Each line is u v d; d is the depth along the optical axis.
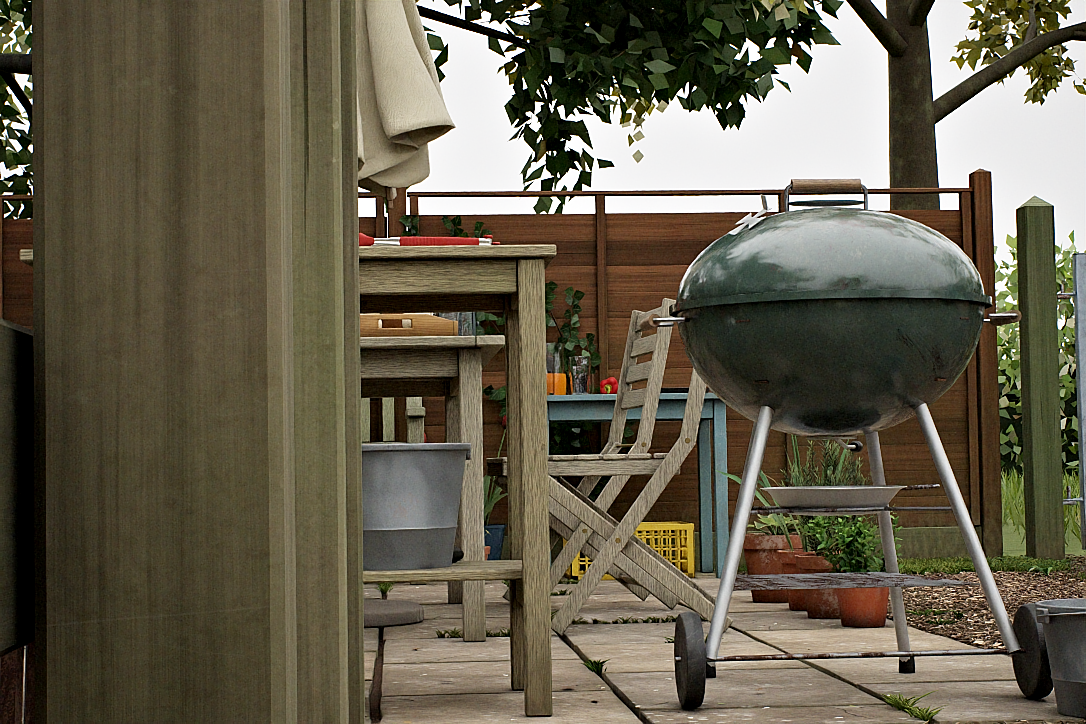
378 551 3.437
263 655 0.555
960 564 7.425
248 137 0.562
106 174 0.558
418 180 5.454
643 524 7.570
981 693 3.554
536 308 3.359
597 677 3.925
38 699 0.552
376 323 4.833
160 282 0.558
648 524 7.572
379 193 5.590
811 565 5.255
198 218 0.560
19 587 0.562
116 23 0.561
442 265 3.361
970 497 7.914
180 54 0.562
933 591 6.248
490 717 3.333
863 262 3.401
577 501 4.920
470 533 4.781
